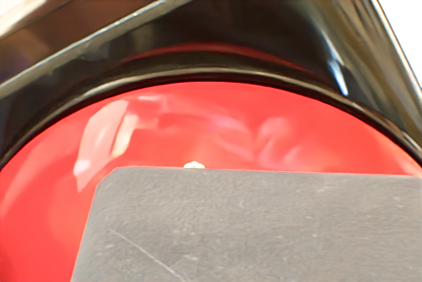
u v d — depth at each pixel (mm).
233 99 149
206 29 156
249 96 150
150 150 144
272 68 158
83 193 144
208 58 158
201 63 158
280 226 69
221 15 154
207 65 157
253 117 147
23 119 167
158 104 150
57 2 205
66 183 146
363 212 72
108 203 72
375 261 64
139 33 158
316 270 62
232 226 68
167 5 155
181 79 168
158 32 157
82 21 173
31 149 157
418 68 477
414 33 473
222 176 78
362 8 156
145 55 160
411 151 161
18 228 149
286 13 153
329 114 152
